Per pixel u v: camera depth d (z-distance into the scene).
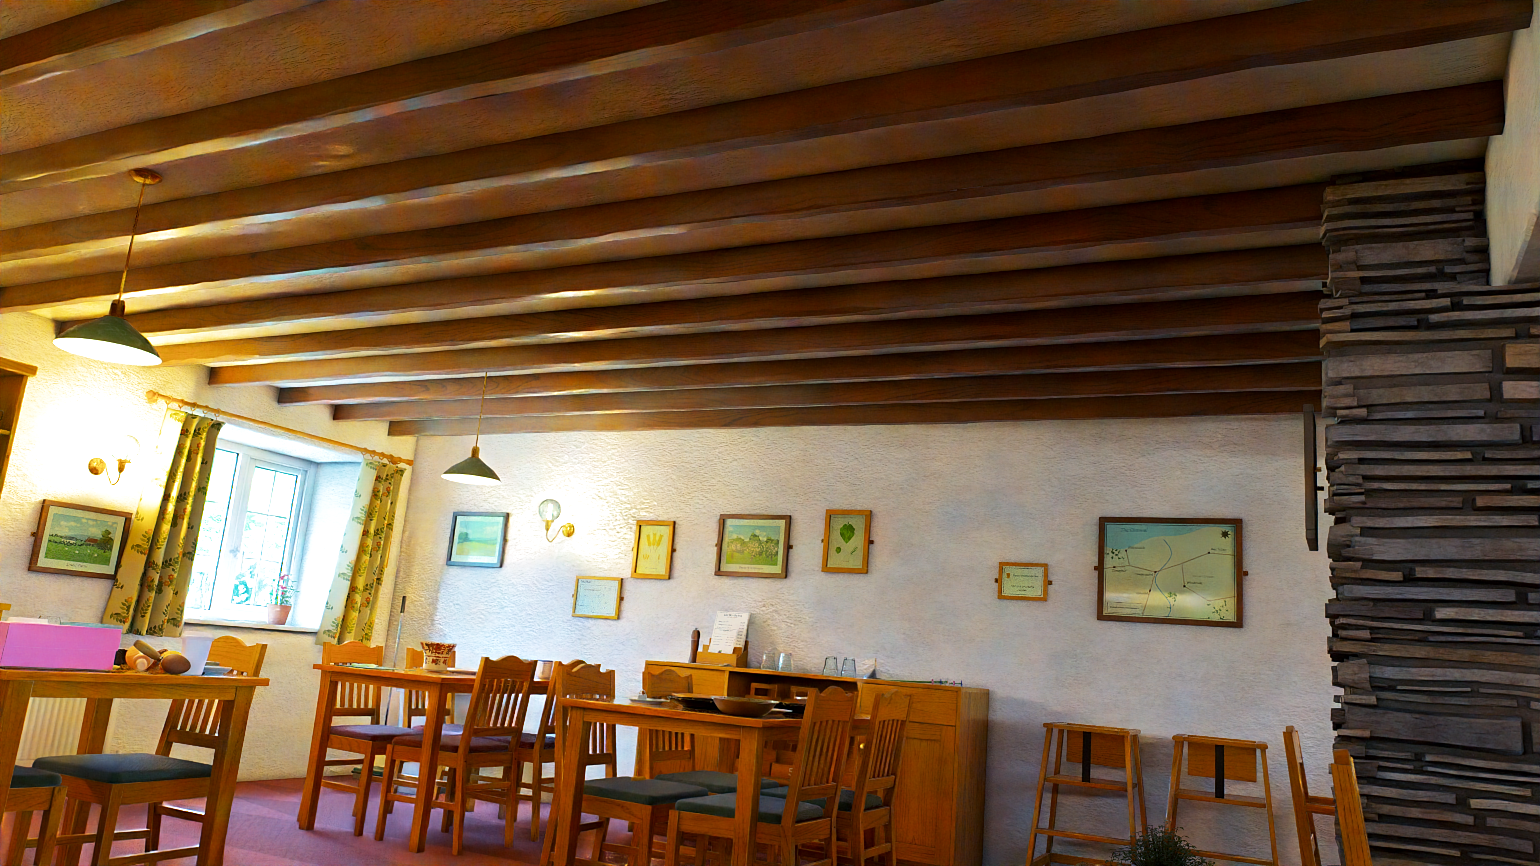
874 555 6.057
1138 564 5.419
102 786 3.293
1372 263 2.915
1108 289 3.691
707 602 6.455
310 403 6.654
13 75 2.811
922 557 5.932
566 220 3.635
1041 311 4.239
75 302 4.874
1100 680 5.390
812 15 2.267
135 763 3.427
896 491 6.084
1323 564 5.070
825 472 6.300
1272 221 3.068
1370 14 2.200
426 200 3.681
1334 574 2.545
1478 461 2.457
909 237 3.564
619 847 4.202
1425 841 2.348
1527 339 2.467
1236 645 5.157
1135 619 5.354
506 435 7.416
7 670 2.863
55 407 5.614
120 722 5.873
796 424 6.153
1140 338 4.488
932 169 3.072
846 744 3.876
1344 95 2.598
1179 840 2.697
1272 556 5.172
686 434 6.780
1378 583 2.492
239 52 2.814
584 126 3.062
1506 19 2.101
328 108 2.890
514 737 5.222
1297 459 5.216
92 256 4.559
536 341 5.287
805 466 6.365
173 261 4.533
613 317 4.618
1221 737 5.102
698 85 2.795
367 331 5.271
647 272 4.016
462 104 2.992
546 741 5.547
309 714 6.932
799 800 3.605
